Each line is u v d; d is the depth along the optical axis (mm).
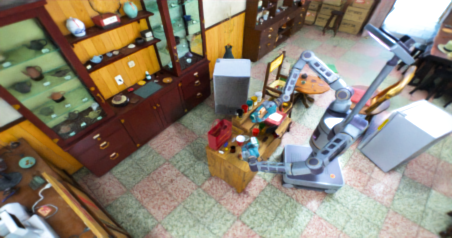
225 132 2011
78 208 1394
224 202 2420
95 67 2033
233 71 2820
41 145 2200
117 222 2149
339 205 2376
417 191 2478
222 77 2791
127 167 2754
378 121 3273
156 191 2521
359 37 5292
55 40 1537
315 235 2165
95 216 1492
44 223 1401
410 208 2342
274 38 4519
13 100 1523
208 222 2269
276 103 1852
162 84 2695
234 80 2817
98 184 2590
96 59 2051
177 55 2531
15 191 1597
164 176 2659
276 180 2603
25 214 1443
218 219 2290
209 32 3355
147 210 2365
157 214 2333
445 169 2674
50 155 2334
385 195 2449
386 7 4823
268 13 4310
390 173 2646
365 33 5188
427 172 2649
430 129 2076
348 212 2321
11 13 1271
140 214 2334
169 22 2233
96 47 2109
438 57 3228
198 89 3269
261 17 4321
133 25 2292
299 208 2360
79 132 2074
